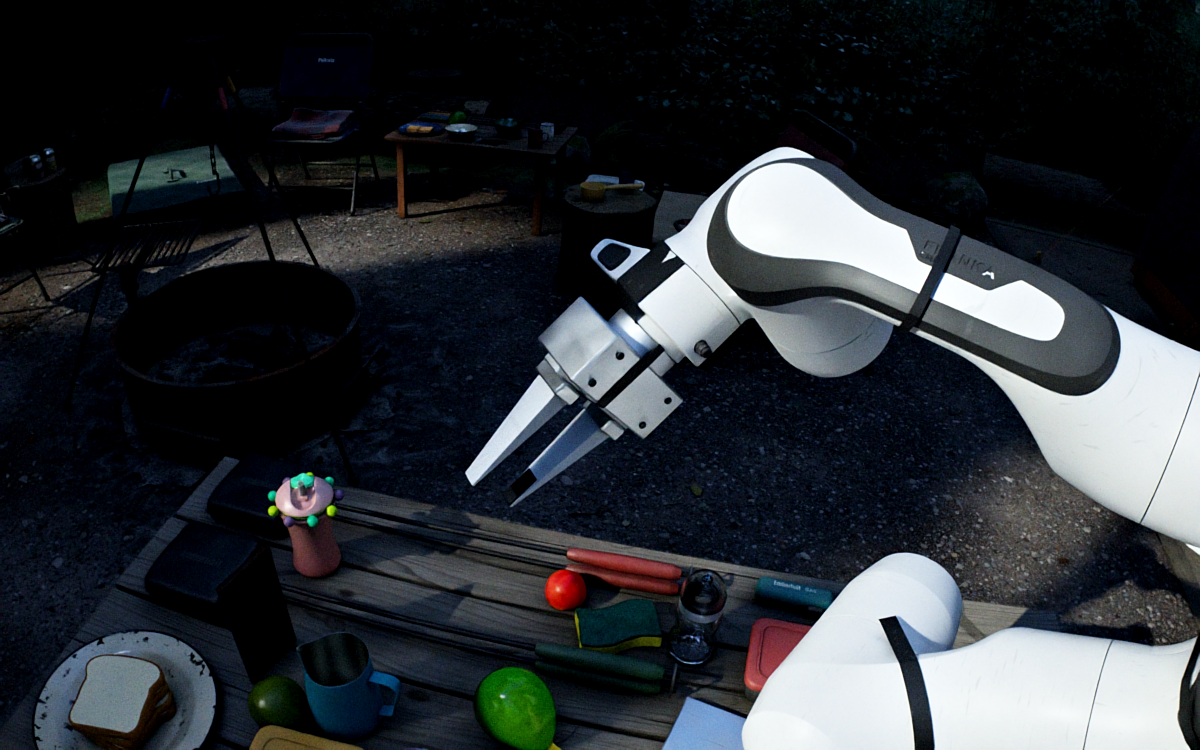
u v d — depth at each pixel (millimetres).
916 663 506
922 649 560
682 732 901
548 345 595
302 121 4023
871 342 532
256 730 853
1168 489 365
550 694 875
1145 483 375
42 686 818
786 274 449
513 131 3911
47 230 3427
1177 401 363
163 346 2767
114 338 2367
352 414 2630
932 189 4825
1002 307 393
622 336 595
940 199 4742
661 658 1013
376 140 4925
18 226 2825
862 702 503
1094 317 375
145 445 2381
